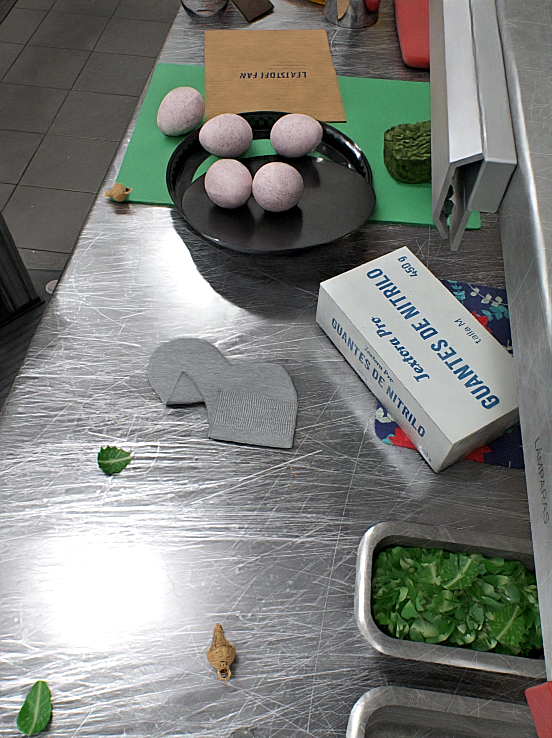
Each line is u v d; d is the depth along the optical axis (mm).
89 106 2473
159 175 866
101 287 752
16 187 2191
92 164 2273
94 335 711
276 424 646
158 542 578
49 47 2710
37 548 572
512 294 255
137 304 739
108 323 721
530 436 216
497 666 466
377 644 472
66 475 613
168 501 601
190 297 747
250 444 638
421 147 831
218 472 619
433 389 602
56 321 721
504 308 749
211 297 748
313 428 650
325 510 600
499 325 734
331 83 1000
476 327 647
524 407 225
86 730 491
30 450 627
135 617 540
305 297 752
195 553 573
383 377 635
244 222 760
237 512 596
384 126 944
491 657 469
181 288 755
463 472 627
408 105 977
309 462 628
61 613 540
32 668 515
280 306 743
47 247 2030
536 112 284
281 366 683
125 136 920
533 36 322
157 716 498
